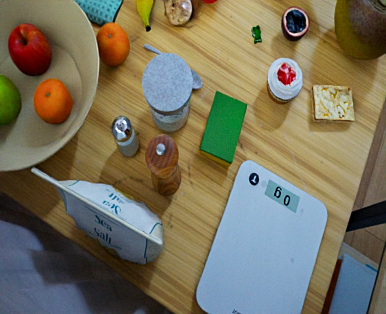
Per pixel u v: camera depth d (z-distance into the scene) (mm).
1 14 585
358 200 1367
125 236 432
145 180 588
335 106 620
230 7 673
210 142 577
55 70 614
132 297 721
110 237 445
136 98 622
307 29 633
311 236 561
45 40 583
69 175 585
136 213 454
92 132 604
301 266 549
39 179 581
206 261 546
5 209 605
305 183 599
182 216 577
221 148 575
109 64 614
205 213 580
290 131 620
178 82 527
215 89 632
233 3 675
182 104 519
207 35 657
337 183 602
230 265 545
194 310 545
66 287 385
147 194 583
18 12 593
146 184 587
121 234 433
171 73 530
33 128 588
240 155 606
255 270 545
